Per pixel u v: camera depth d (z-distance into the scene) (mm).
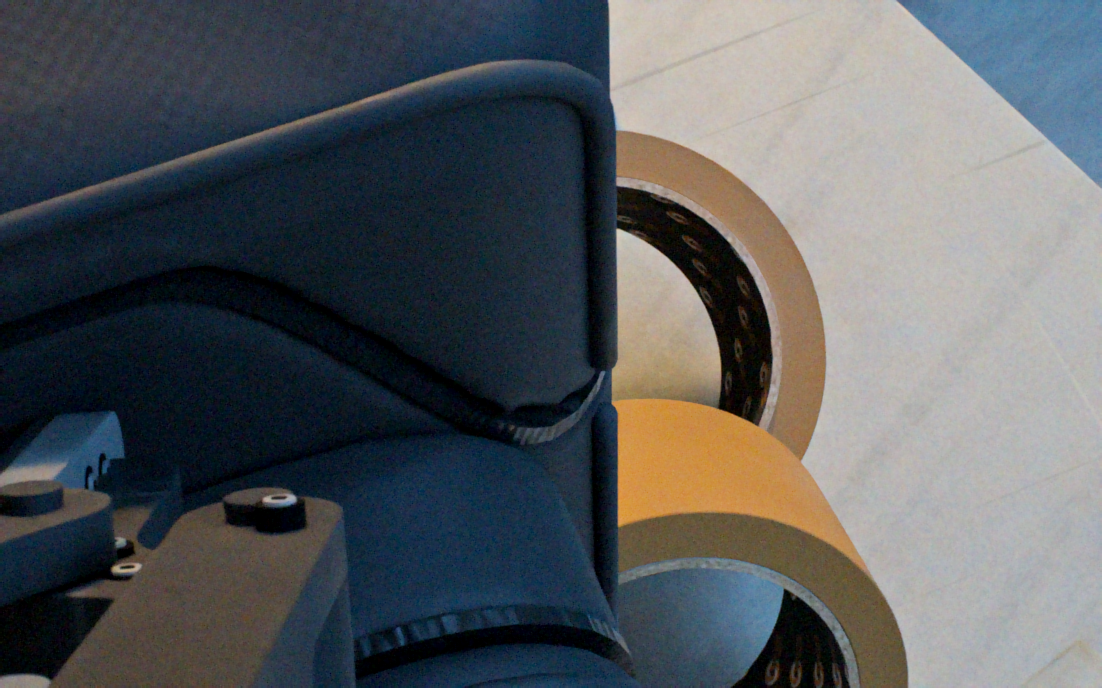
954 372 581
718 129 616
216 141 202
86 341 209
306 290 216
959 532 564
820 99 616
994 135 607
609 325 249
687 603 564
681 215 536
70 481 195
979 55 1585
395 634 227
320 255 212
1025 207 597
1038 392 576
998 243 594
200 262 206
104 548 174
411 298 223
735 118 617
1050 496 565
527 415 255
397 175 208
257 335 219
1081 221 594
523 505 244
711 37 627
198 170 199
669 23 631
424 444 241
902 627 556
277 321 218
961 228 597
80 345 210
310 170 205
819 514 484
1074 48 1579
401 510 235
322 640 167
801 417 527
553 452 263
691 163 529
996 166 603
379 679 225
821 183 606
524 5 208
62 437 205
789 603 528
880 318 589
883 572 562
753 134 614
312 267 213
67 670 135
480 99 205
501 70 205
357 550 231
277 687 138
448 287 224
